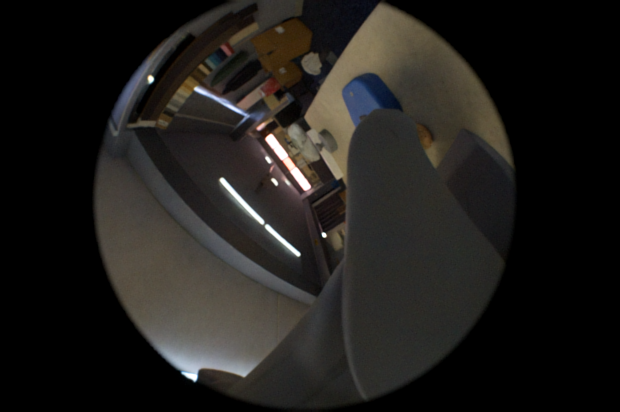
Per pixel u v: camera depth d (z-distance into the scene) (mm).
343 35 526
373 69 73
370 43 52
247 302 1108
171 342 282
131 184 564
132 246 429
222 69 1033
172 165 866
